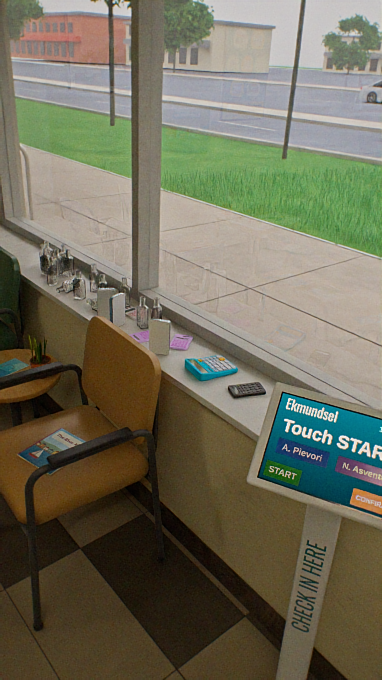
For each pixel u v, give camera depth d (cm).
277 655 182.7
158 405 188.6
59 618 191.0
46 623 189.2
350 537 149.5
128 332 220.3
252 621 193.2
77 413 216.4
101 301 225.5
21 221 337.9
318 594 122.3
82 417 213.9
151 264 245.4
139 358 181.9
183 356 204.7
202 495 201.8
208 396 181.2
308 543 117.7
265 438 109.2
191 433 196.7
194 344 213.7
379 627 149.9
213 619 193.3
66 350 261.6
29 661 177.3
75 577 206.0
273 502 171.1
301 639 130.2
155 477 192.4
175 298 241.2
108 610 194.5
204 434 190.6
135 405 186.3
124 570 209.8
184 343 212.0
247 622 192.8
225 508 192.4
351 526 148.1
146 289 249.0
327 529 114.1
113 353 194.1
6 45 311.1
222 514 194.8
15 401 221.7
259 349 202.0
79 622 190.0
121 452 196.3
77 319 243.8
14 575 205.7
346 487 102.3
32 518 165.8
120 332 194.6
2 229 337.6
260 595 189.7
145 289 248.6
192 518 211.6
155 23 203.8
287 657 134.8
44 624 188.8
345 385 182.0
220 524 197.5
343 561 154.0
